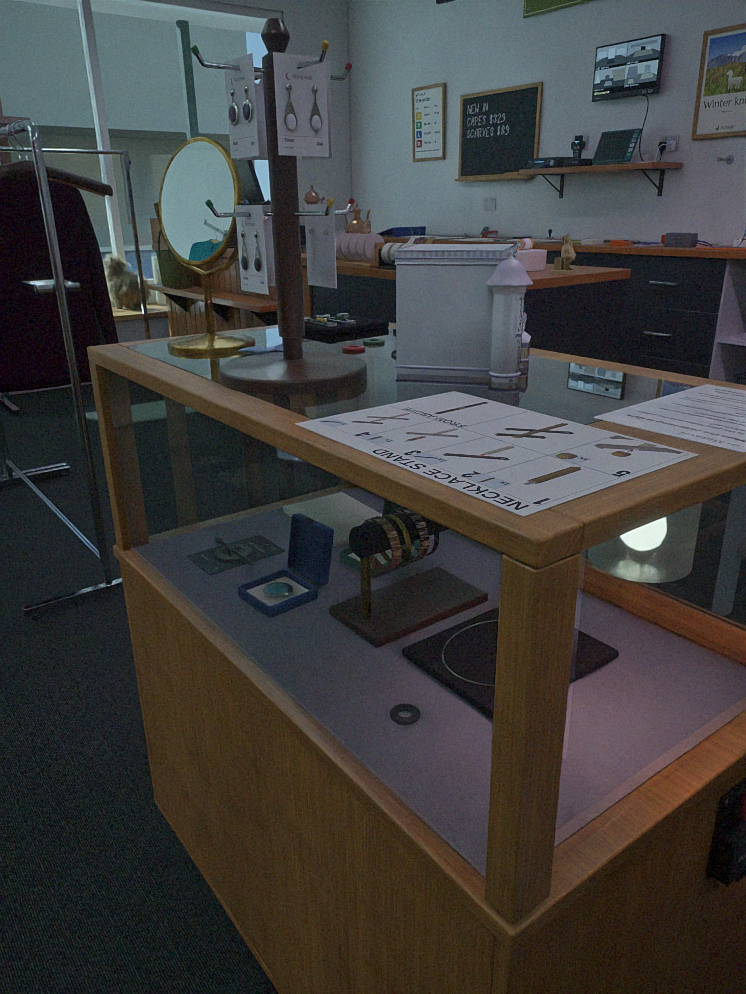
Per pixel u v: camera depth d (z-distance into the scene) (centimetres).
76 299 250.6
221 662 99.1
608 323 284.7
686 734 80.1
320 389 85.1
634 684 88.4
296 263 86.8
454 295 88.8
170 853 144.1
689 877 79.7
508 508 52.2
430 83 559.8
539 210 506.9
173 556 122.1
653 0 415.5
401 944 75.8
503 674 53.3
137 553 123.3
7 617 227.5
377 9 586.7
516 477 58.0
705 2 394.5
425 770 75.4
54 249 200.5
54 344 250.2
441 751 78.0
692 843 77.6
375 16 590.2
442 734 80.5
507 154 516.5
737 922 93.7
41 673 200.0
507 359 86.8
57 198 239.4
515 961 61.5
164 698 124.8
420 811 70.4
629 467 59.8
